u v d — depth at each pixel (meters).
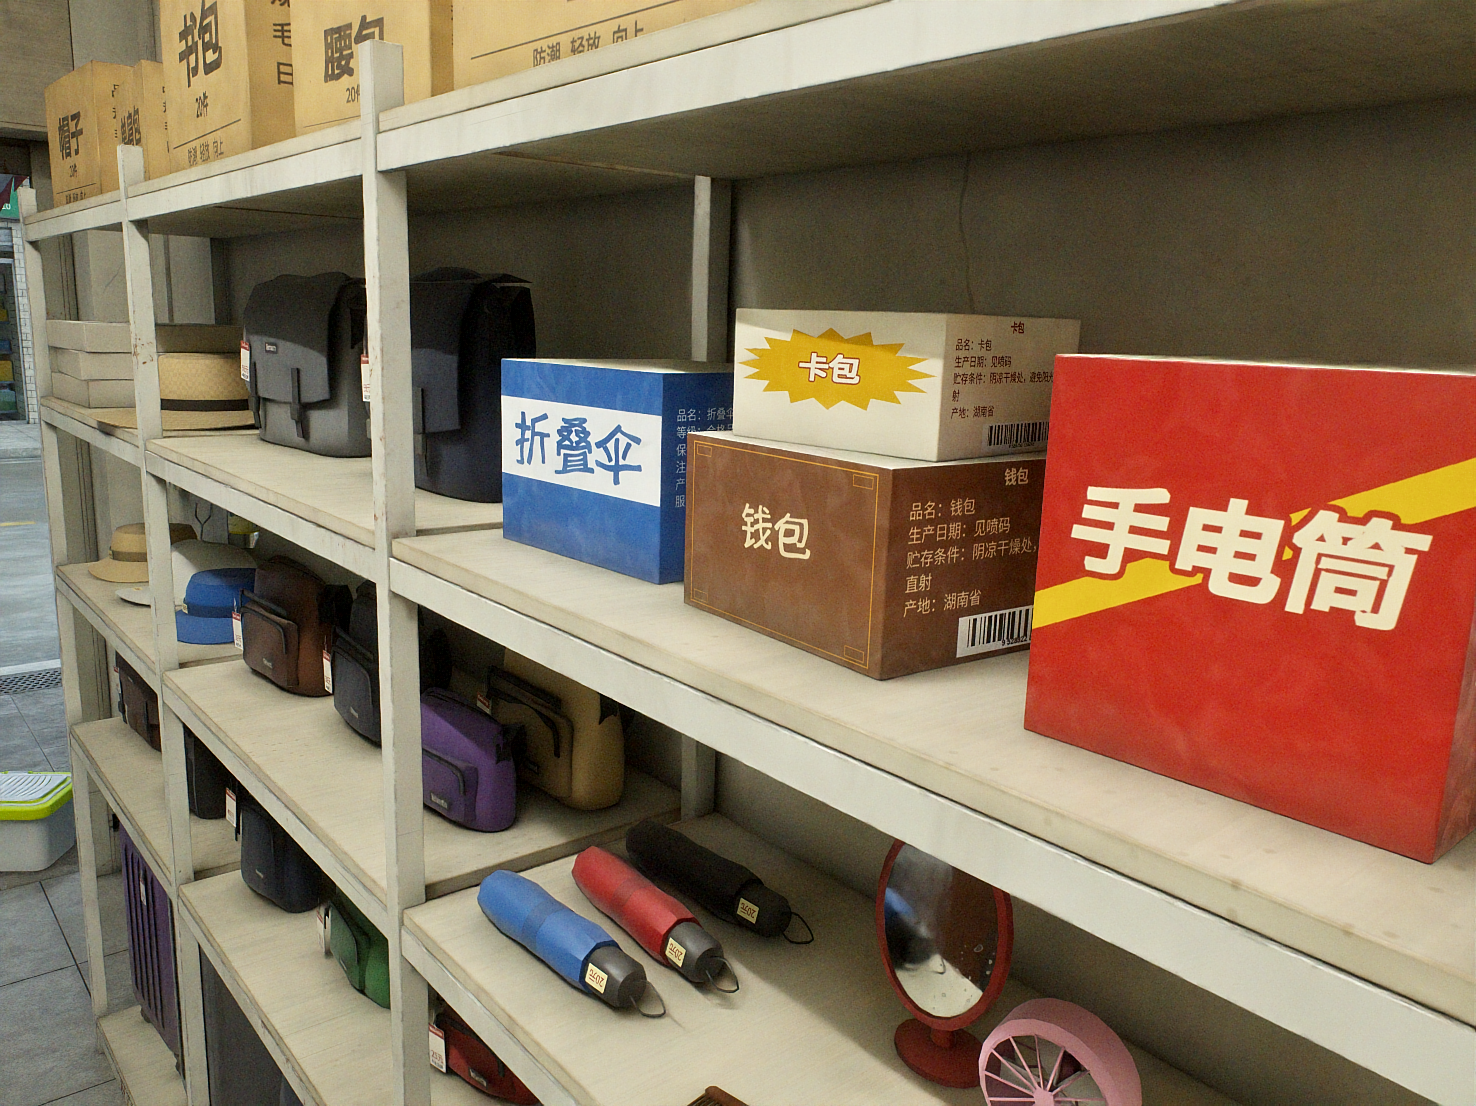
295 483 1.385
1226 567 0.519
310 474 1.464
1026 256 0.979
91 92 2.092
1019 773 0.553
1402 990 0.405
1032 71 0.676
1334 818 0.495
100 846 3.676
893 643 0.689
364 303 1.590
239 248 2.624
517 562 0.985
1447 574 0.452
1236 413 0.508
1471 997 0.388
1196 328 0.868
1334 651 0.488
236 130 1.415
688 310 1.351
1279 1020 0.440
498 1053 0.999
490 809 1.310
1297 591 0.497
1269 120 0.810
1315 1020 0.429
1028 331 0.743
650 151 1.051
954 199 1.032
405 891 1.146
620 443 0.933
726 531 0.806
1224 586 0.521
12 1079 2.718
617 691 0.786
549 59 0.871
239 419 1.980
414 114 0.939
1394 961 0.406
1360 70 0.647
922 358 0.693
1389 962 0.408
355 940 1.614
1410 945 0.407
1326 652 0.490
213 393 2.019
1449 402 0.445
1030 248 0.975
